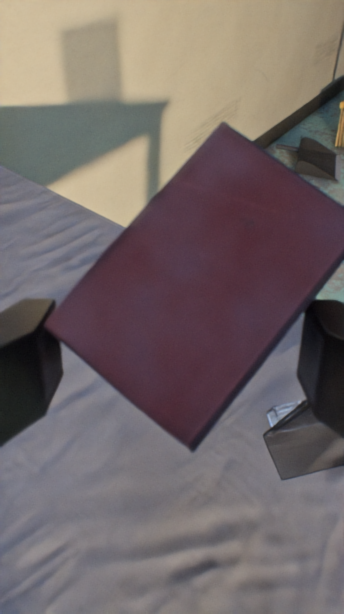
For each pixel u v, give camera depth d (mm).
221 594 303
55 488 347
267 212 117
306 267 114
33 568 308
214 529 332
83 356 109
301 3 1949
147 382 108
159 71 1370
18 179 664
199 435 105
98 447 373
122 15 1147
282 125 2419
